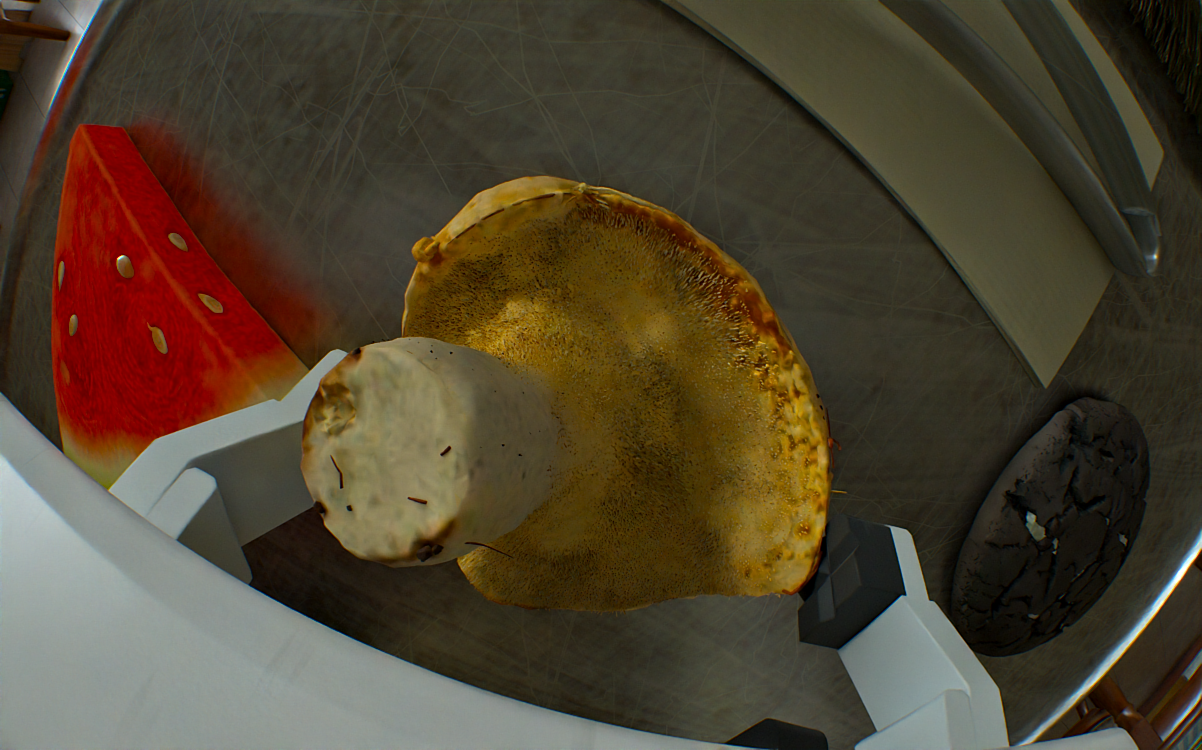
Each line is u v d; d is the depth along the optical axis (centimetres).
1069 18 7.5
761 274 10.6
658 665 13.4
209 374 9.5
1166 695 124.2
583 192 9.2
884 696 6.7
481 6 9.2
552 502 7.8
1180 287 9.6
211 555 5.1
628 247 9.5
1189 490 11.5
